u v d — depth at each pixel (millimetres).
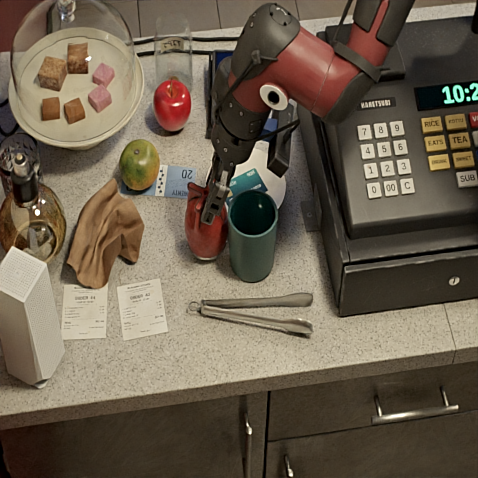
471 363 1676
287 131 1513
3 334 1498
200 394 1575
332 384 1651
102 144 1844
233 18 3444
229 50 1921
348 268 1560
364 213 1577
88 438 1642
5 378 1561
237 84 1433
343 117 1428
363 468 1859
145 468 1734
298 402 1671
